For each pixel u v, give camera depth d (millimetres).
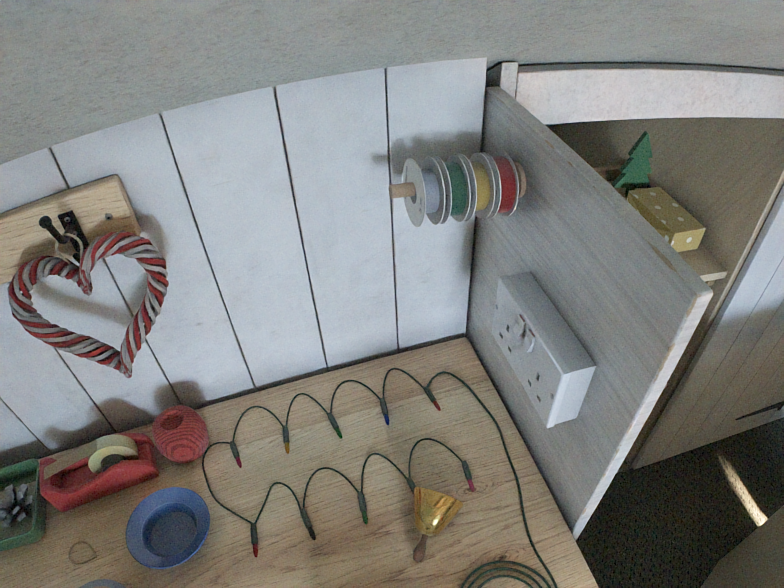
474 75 494
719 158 854
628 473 1568
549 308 542
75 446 739
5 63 213
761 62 558
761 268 913
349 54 394
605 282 444
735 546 1444
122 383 680
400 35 365
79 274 463
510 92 530
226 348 699
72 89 291
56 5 177
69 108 327
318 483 693
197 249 563
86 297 556
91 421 712
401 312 753
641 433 1416
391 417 745
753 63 566
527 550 646
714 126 833
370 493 686
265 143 490
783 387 1426
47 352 592
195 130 454
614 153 1131
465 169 482
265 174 519
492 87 515
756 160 779
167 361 679
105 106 354
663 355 400
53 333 492
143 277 566
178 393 733
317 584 625
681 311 364
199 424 680
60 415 681
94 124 392
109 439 645
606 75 537
